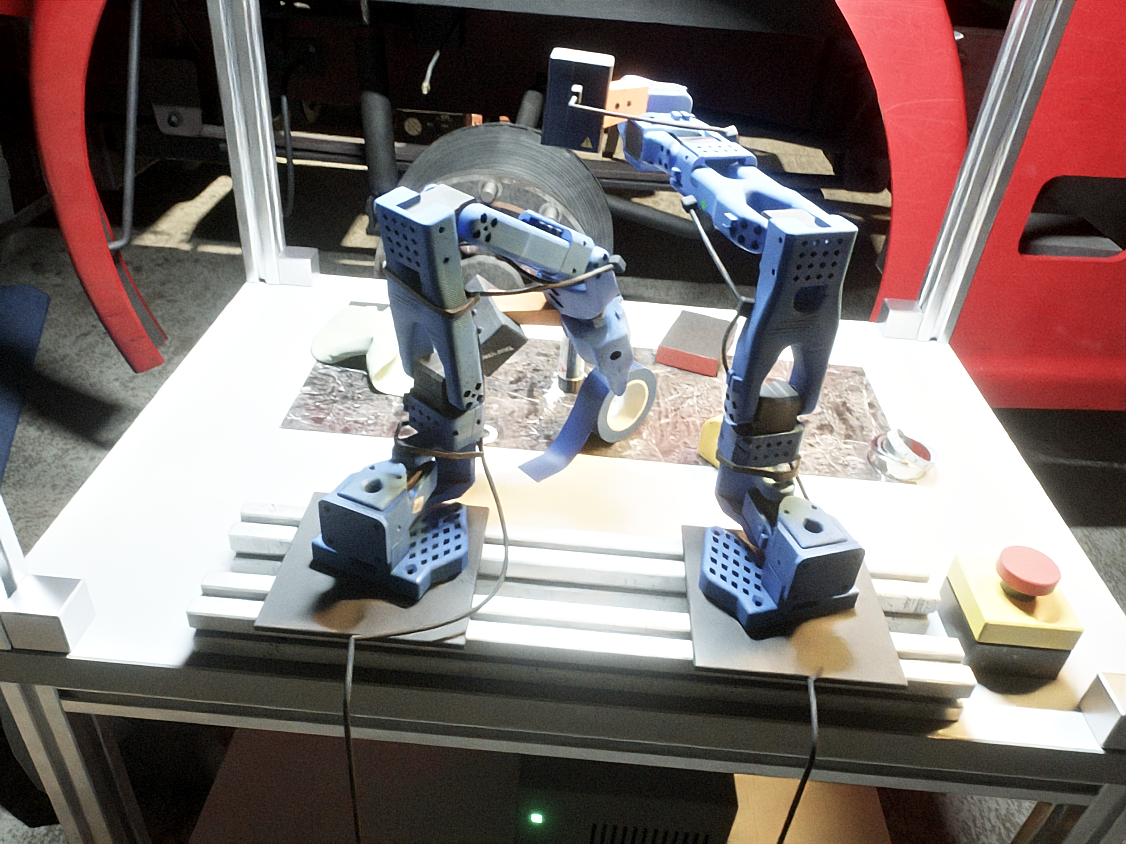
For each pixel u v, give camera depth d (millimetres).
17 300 2437
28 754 1190
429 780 1082
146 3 1981
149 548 670
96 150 2386
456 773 1092
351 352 892
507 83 2039
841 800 1097
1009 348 1499
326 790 1061
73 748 657
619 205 2030
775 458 607
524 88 2043
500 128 1535
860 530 745
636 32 1963
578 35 1972
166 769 1222
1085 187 2109
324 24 1987
